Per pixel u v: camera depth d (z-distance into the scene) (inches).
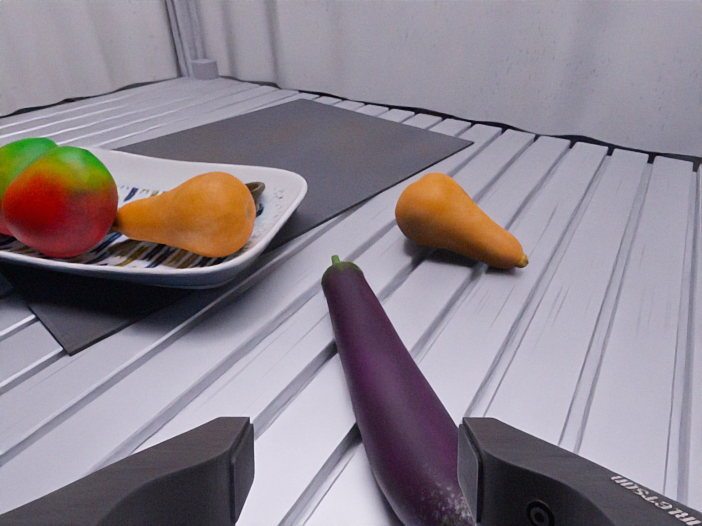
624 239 17.77
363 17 29.62
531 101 26.39
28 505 2.95
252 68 37.18
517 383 11.20
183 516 3.49
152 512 3.30
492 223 14.79
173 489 3.42
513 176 21.63
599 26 23.38
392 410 8.56
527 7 24.54
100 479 3.29
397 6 28.29
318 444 9.79
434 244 15.42
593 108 25.57
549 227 17.60
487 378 11.54
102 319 12.90
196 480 3.55
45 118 29.10
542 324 12.98
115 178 18.90
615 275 15.77
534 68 25.57
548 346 12.25
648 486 9.03
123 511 3.04
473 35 26.50
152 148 24.23
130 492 3.11
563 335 12.61
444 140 25.36
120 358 11.86
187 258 14.71
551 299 13.92
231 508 3.89
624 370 11.55
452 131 27.11
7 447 9.75
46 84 31.23
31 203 12.50
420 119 29.07
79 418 10.33
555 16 23.72
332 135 26.02
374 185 20.41
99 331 12.49
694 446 9.77
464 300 13.88
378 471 8.05
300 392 10.98
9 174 13.92
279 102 32.34
